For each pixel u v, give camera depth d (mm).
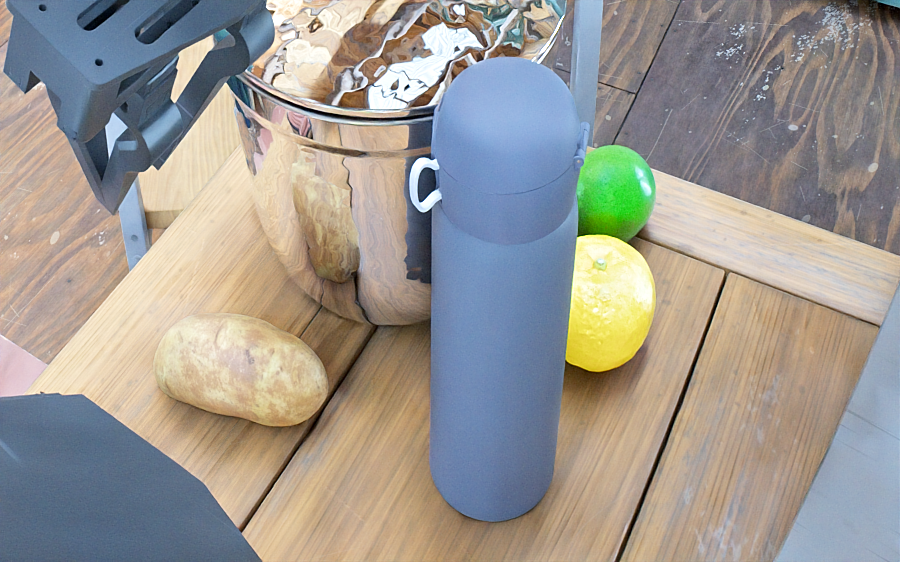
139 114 389
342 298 648
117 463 193
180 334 641
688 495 566
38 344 1754
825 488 534
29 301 1827
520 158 470
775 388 606
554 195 478
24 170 2079
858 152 1814
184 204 1222
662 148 1901
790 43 2062
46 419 213
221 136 1300
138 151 397
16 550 154
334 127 569
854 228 1688
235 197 795
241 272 740
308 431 643
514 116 478
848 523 515
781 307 649
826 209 1730
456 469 567
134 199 1181
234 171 816
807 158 1825
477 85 497
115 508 173
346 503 598
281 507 602
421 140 564
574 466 593
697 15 2169
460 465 564
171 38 367
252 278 735
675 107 1976
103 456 196
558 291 507
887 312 611
